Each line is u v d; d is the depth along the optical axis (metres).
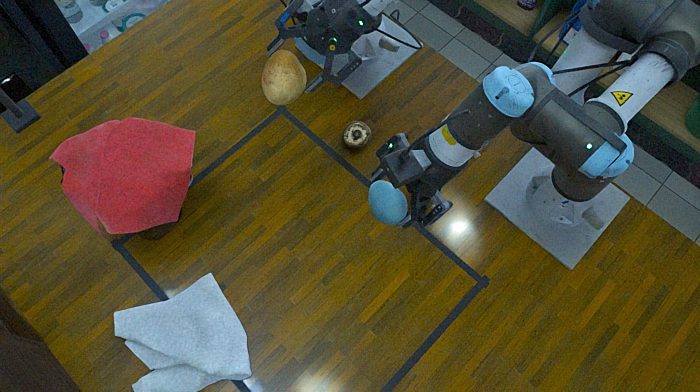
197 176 1.035
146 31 1.186
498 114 0.612
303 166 1.047
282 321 0.920
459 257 0.972
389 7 2.234
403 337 0.911
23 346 1.110
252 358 0.894
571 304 0.938
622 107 0.649
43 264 0.958
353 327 0.917
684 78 1.978
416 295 0.942
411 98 1.118
